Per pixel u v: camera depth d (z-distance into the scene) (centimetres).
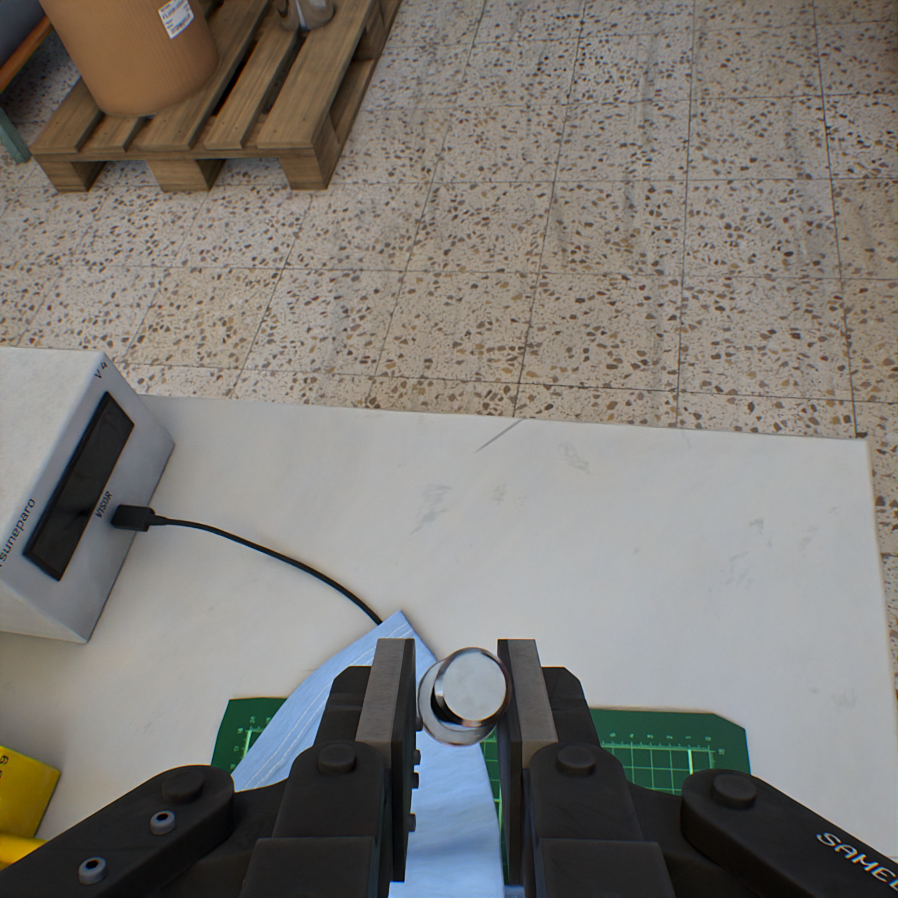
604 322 162.5
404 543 53.0
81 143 208.9
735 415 145.1
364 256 185.9
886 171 172.5
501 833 42.2
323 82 203.5
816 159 178.2
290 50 217.8
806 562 47.7
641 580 48.8
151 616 53.2
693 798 9.7
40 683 51.9
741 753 42.3
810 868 8.5
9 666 53.0
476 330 167.2
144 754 48.1
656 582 48.6
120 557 55.4
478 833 42.0
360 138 211.9
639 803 10.4
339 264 185.8
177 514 57.5
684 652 46.0
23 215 218.7
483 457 55.7
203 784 9.8
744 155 183.0
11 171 232.1
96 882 8.4
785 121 187.0
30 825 45.8
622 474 53.1
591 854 8.0
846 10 206.9
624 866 7.8
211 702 49.2
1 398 51.3
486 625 48.9
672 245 171.2
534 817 9.4
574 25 224.4
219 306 184.8
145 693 50.2
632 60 210.6
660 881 7.6
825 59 197.2
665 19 218.5
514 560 51.0
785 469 51.3
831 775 41.2
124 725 49.3
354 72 226.2
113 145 203.9
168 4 194.2
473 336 166.4
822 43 201.0
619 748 43.5
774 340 152.9
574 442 55.1
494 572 50.7
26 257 207.9
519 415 153.3
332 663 48.3
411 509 54.4
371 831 9.1
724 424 144.5
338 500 55.8
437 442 57.1
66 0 185.7
